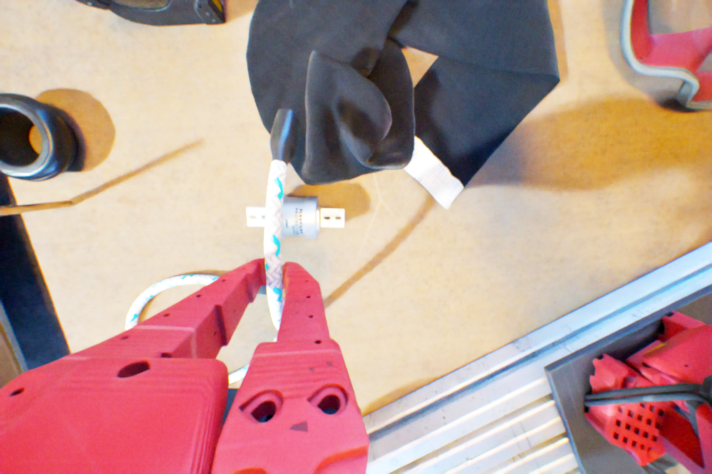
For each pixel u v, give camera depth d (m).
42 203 0.153
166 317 0.068
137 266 0.182
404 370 0.219
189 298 0.076
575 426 0.186
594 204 0.200
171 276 0.185
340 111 0.146
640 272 0.217
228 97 0.164
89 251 0.177
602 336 0.189
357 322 0.205
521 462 0.198
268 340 0.203
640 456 0.175
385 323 0.208
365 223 0.188
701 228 0.212
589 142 0.189
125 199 0.172
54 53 0.151
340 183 0.181
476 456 0.195
